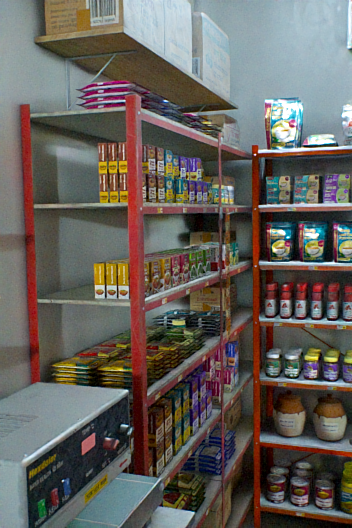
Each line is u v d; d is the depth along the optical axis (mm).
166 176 2059
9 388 1839
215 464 2828
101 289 1894
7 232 1819
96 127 2091
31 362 1936
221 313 2667
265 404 3611
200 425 2469
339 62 3297
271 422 3493
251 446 3664
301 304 3112
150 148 1906
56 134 2078
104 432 1346
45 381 2034
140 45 1988
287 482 3370
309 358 3129
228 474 2839
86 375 1952
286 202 3157
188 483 2474
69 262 2176
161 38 2202
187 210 2203
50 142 2042
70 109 2159
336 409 3171
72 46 1987
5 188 1806
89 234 2319
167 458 2110
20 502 1052
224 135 3128
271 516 3401
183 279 2233
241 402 3659
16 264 1865
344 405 3458
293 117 3065
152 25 2107
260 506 3262
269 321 3153
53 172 2063
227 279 2635
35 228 1963
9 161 1823
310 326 3084
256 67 3446
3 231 1800
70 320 2189
